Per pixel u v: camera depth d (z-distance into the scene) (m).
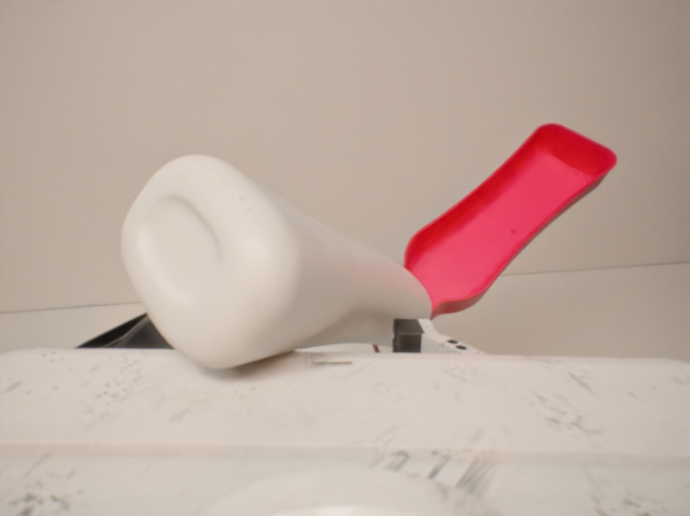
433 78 0.429
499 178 0.290
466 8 0.395
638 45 0.430
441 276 0.274
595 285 0.567
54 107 0.413
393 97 0.436
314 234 0.098
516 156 0.286
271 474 0.065
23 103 0.408
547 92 0.448
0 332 0.518
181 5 0.373
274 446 0.069
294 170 0.473
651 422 0.077
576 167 0.300
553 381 0.090
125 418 0.076
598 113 0.467
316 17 0.388
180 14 0.377
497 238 0.282
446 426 0.074
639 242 0.581
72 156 0.442
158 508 0.059
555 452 0.069
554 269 0.596
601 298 0.542
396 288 0.152
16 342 0.500
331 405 0.080
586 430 0.074
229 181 0.084
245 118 0.435
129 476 0.065
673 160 0.511
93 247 0.507
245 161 0.461
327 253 0.097
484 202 0.295
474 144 0.475
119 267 0.527
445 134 0.465
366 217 0.518
